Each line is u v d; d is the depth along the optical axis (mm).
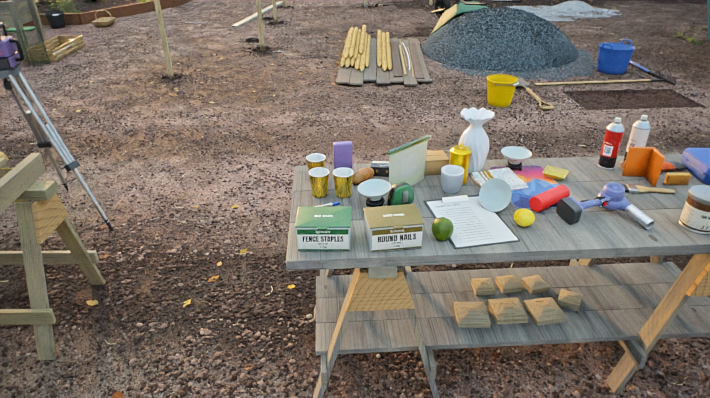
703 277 1743
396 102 5211
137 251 2933
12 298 2577
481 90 5554
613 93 5532
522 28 6409
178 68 6459
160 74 6219
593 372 2140
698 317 2052
